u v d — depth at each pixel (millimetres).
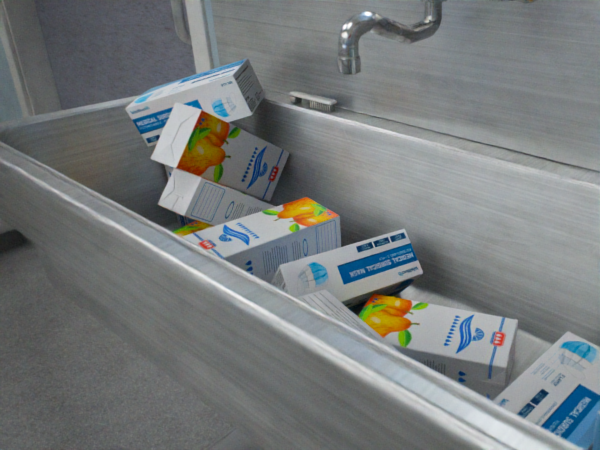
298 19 914
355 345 383
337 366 372
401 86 830
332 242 819
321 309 637
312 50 918
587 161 692
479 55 735
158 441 1377
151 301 523
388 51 824
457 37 746
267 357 423
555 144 710
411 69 809
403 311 702
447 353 633
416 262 770
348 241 931
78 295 779
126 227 529
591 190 651
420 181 803
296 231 767
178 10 1172
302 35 921
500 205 732
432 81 793
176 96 865
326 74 916
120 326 716
